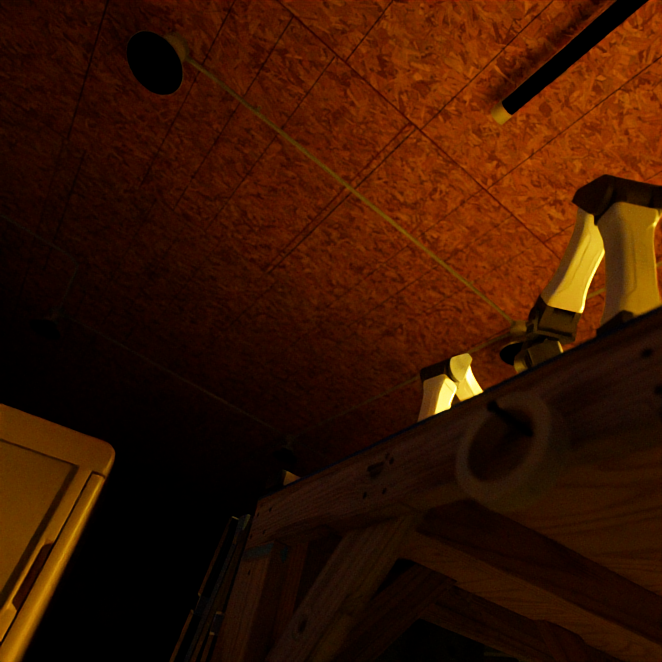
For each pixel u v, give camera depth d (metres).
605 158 1.911
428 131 1.990
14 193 2.810
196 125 2.210
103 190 2.639
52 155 2.532
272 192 2.399
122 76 2.108
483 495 0.425
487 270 2.464
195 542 8.255
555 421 0.414
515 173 2.042
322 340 3.210
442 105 1.899
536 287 2.475
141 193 2.595
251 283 2.943
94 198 2.699
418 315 2.826
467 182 2.123
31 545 1.720
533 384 0.511
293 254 2.684
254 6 1.782
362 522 0.701
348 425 3.990
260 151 2.239
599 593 0.815
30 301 3.654
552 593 0.760
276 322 3.175
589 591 0.805
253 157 2.271
